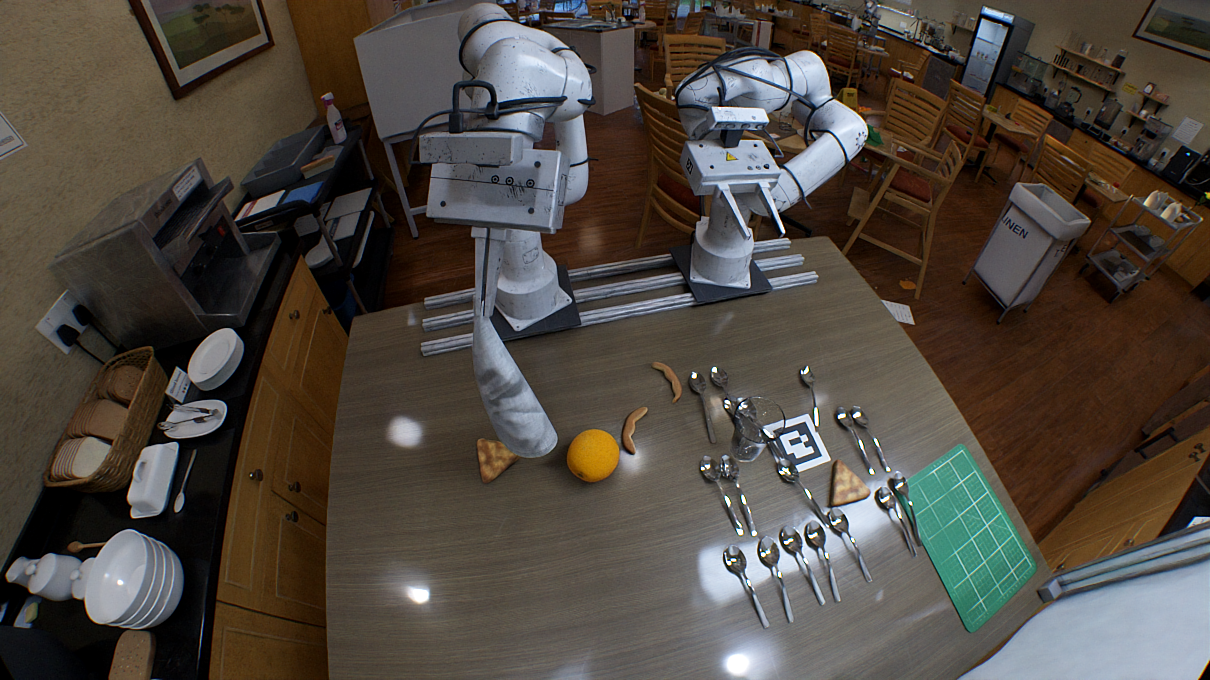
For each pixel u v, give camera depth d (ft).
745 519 1.948
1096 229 9.875
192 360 2.425
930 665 1.282
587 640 1.579
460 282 7.555
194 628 1.327
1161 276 8.022
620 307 2.839
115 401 2.120
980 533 1.675
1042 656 0.943
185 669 1.172
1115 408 4.938
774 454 2.179
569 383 2.531
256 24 4.888
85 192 2.166
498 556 1.848
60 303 1.899
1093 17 8.709
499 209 1.314
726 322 2.826
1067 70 10.340
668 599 1.703
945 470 1.976
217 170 4.354
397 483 2.084
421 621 1.595
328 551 1.778
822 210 9.084
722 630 1.581
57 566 1.148
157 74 2.935
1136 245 6.199
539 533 1.935
